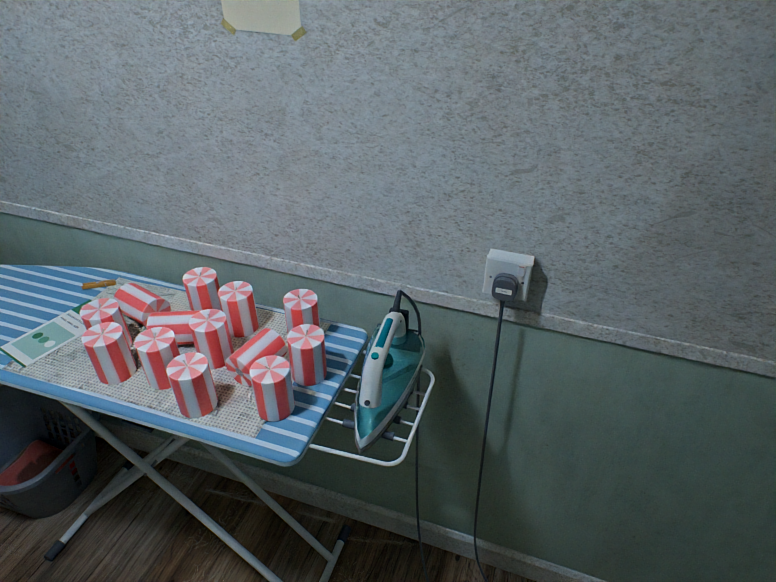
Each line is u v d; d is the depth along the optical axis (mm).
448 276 1146
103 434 1350
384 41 917
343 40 939
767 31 750
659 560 1437
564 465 1354
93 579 1662
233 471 1556
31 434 2014
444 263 1130
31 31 1142
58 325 1232
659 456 1237
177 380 966
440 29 878
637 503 1345
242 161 1152
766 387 1052
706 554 1366
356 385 1442
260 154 1127
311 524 1791
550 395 1240
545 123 907
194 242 1328
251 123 1092
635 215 945
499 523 1579
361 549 1727
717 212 900
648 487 1302
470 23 859
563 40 831
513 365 1225
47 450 1954
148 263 1436
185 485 1904
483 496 1533
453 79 915
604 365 1144
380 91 968
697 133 844
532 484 1435
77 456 1790
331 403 1068
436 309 1206
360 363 1388
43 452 1948
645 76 823
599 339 1104
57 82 1194
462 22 862
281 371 982
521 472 1422
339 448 1631
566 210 980
